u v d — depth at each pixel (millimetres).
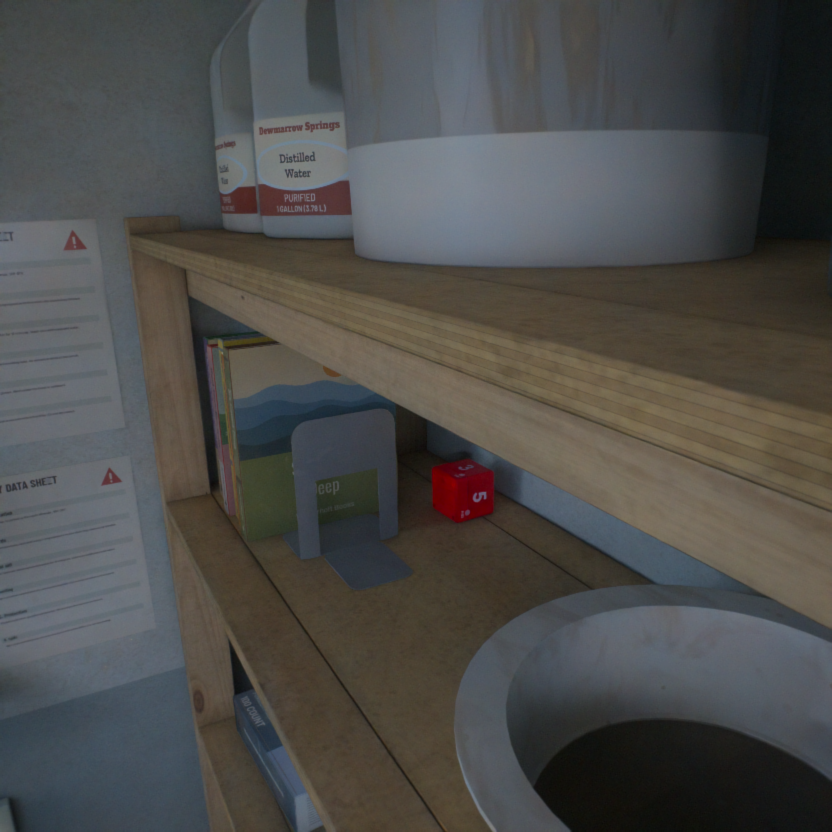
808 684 512
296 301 367
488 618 707
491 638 516
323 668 638
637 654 557
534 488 938
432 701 593
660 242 373
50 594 1004
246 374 823
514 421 325
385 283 325
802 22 530
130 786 1139
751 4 355
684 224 374
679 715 563
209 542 878
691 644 553
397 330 270
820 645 504
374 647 666
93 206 909
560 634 526
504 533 883
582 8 332
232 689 1125
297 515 811
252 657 655
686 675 558
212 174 966
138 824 1164
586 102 346
